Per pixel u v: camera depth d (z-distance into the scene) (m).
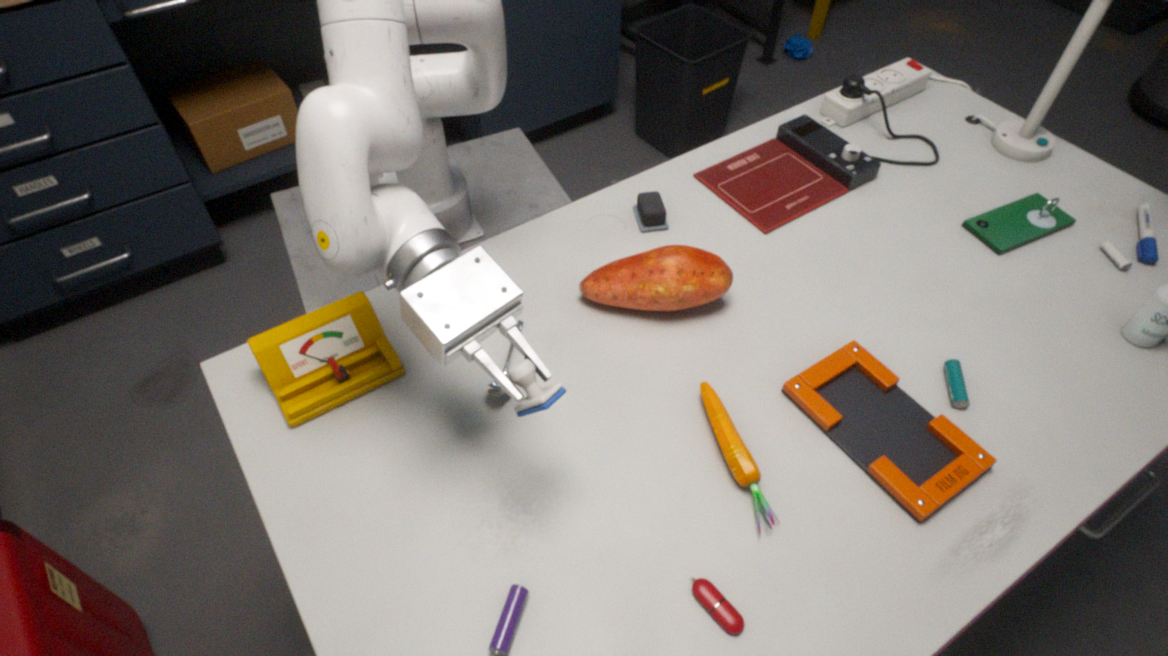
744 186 1.124
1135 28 3.047
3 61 1.496
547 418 0.850
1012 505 0.776
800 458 0.814
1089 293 0.980
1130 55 2.964
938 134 1.221
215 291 2.109
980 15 3.193
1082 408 0.858
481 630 0.693
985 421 0.846
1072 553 1.586
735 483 0.794
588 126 2.650
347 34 0.644
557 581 0.723
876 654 0.678
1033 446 0.824
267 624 1.491
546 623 0.697
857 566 0.733
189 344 1.979
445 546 0.748
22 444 1.773
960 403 0.849
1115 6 3.224
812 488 0.790
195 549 1.596
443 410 0.858
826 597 0.712
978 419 0.848
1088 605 1.513
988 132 1.224
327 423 0.846
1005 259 1.023
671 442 0.828
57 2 1.491
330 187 0.637
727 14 3.209
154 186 1.850
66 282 1.884
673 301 0.911
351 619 0.700
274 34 2.357
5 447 1.768
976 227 1.051
